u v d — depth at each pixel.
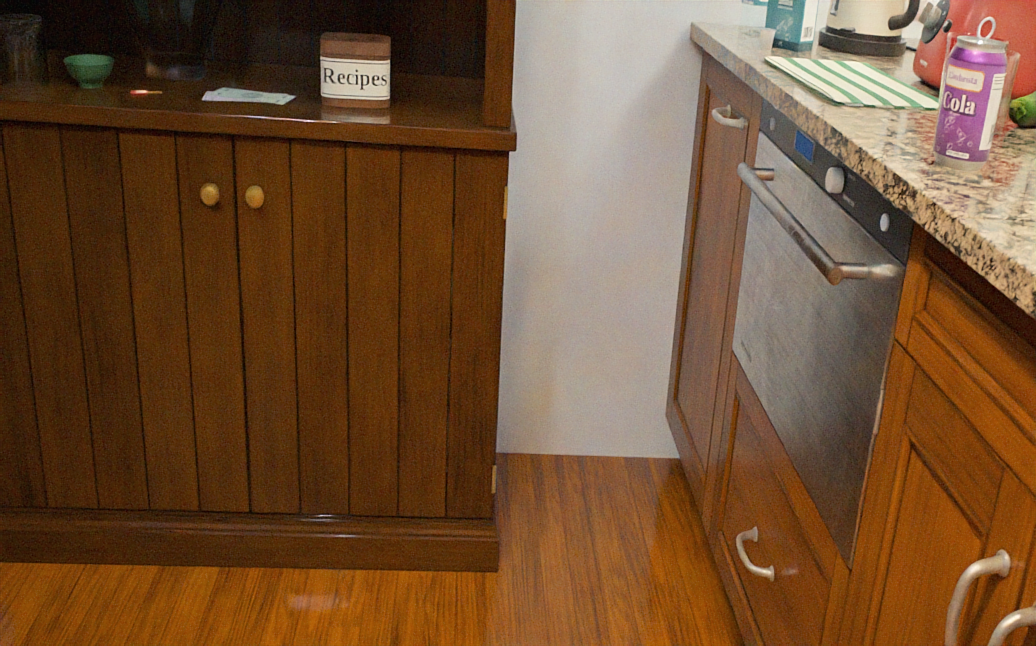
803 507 1.407
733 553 1.774
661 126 2.134
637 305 2.265
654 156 2.155
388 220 1.722
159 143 1.649
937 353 1.026
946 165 1.104
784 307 1.508
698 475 2.018
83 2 1.954
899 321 1.117
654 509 2.200
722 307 1.896
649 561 2.032
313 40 2.010
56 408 1.788
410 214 1.721
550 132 2.120
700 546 2.091
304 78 1.922
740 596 1.696
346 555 1.921
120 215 1.683
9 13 1.801
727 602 1.936
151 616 1.773
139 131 1.640
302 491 1.880
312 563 1.921
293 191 1.692
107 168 1.656
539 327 2.265
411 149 1.684
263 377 1.799
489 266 1.763
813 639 1.371
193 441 1.829
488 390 1.841
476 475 1.897
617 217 2.193
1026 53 1.475
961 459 0.971
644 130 2.135
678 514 2.190
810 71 1.571
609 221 2.195
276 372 1.798
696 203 2.117
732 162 1.854
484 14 2.019
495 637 1.796
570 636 1.814
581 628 1.836
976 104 1.065
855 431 1.226
